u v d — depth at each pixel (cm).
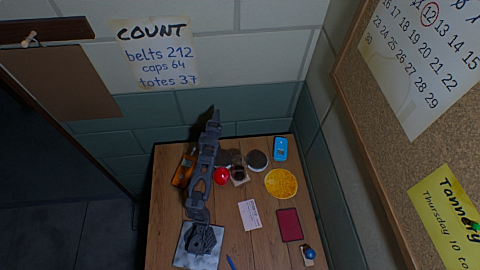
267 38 76.7
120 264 162.2
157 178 101.8
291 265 85.1
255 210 94.7
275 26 73.4
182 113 103.3
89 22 67.2
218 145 79.0
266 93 97.8
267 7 68.2
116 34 69.9
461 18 31.4
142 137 115.4
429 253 39.7
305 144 99.3
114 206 182.0
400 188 45.0
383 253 54.1
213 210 95.0
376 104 49.9
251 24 72.1
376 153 51.2
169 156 107.1
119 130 109.5
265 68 86.9
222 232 89.1
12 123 221.2
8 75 78.8
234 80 90.4
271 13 69.8
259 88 95.1
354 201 64.5
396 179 45.9
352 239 67.5
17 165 199.6
